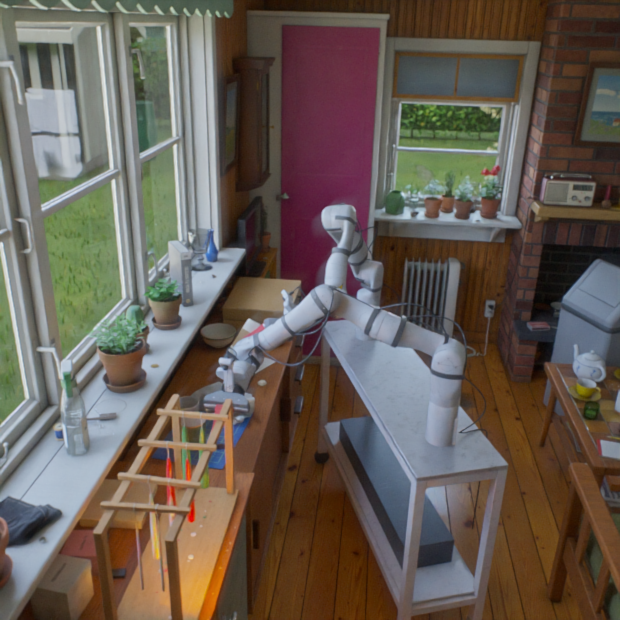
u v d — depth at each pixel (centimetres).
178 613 123.1
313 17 325.1
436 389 196.6
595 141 346.3
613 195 358.2
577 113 344.4
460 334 436.1
